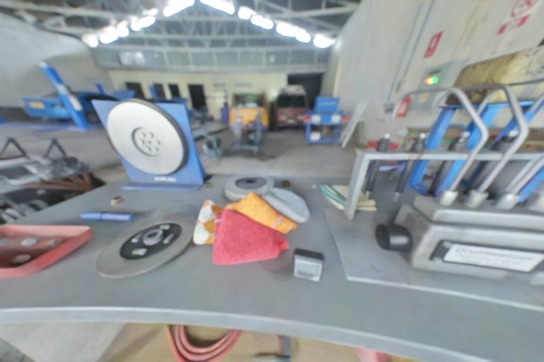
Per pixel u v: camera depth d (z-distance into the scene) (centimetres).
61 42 994.6
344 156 399.1
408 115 333.0
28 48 891.4
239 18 665.8
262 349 72.2
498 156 36.6
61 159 146.4
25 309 30.3
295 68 1024.0
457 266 32.7
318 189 66.6
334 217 48.8
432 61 293.8
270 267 34.8
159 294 30.6
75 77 1037.9
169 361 70.5
